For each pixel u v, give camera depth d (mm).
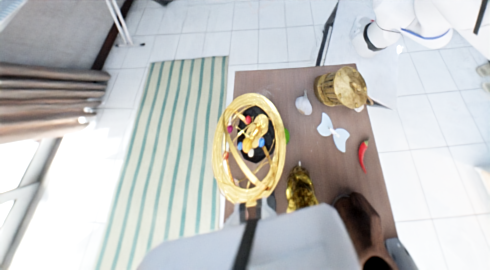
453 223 788
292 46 1347
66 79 1102
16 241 852
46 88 924
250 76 579
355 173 428
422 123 1015
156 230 856
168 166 998
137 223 873
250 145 328
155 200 920
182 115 1141
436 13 334
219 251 115
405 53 1245
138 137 1085
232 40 1411
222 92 1200
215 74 1271
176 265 107
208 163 995
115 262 801
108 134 1107
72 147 1078
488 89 1058
